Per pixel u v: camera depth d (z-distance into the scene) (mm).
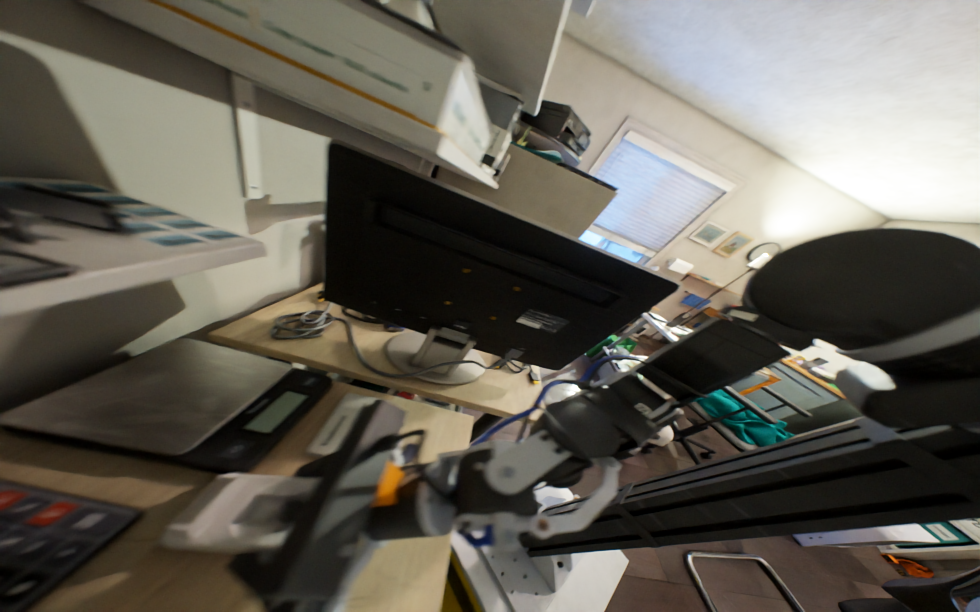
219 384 297
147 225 187
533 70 542
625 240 2724
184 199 282
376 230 299
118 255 152
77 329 257
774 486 236
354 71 185
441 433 380
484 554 454
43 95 175
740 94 1670
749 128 1966
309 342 438
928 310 161
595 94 1986
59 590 173
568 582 471
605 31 1625
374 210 281
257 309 485
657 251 2813
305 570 110
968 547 1285
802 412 1327
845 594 1142
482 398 474
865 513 197
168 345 314
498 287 341
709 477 279
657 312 3332
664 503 298
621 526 339
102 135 207
